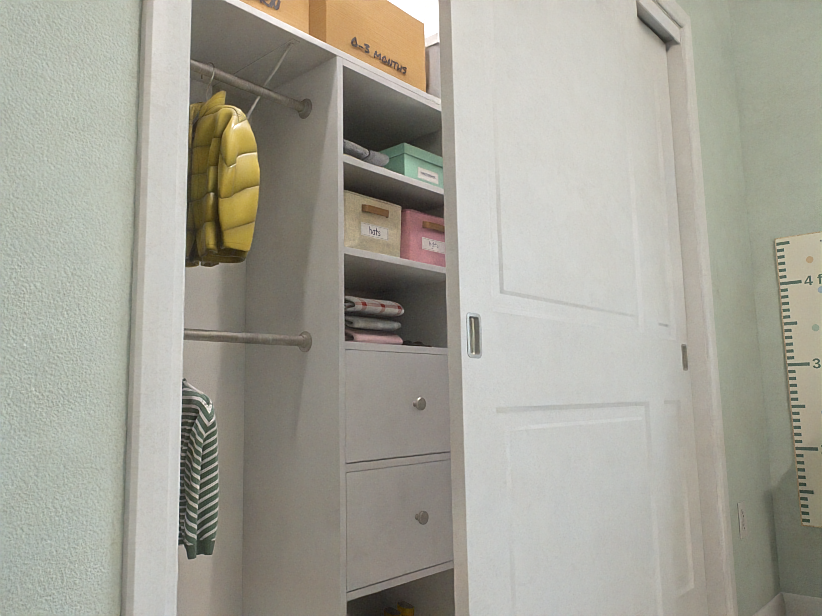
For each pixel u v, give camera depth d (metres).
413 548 1.678
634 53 1.973
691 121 2.228
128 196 0.763
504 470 1.285
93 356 0.715
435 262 1.909
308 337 1.633
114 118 0.760
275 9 1.562
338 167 1.622
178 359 0.777
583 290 1.588
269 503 1.688
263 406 1.739
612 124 1.810
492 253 1.333
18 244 0.672
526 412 1.364
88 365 0.710
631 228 1.849
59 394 0.686
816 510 2.393
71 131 0.723
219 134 1.407
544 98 1.543
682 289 2.177
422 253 1.867
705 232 2.197
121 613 0.708
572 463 1.467
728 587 2.033
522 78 1.478
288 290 1.710
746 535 2.221
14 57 0.687
